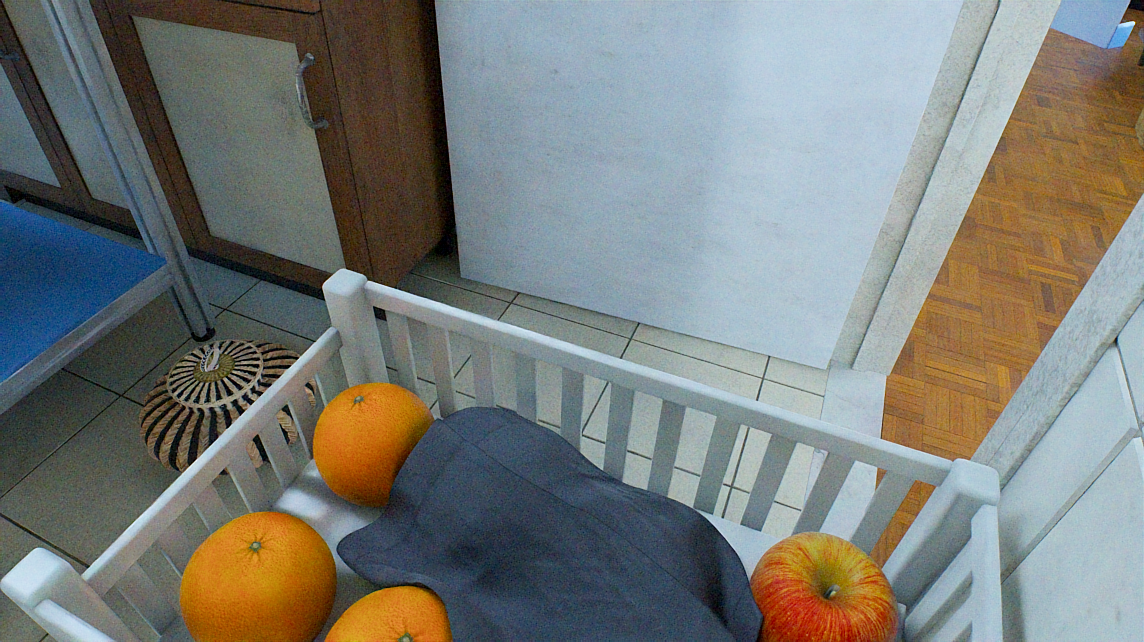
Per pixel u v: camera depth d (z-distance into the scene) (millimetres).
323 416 401
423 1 1294
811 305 1373
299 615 324
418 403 415
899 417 1377
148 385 1390
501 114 1346
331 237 1366
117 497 1186
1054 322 1615
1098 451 278
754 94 1150
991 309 1646
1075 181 2153
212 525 380
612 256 1472
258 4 1084
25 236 1375
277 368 1270
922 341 1552
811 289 1350
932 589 428
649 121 1248
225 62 1187
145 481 1214
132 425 1310
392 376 1429
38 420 1310
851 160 1162
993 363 1502
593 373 391
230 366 1209
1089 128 2470
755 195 1266
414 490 378
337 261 1406
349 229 1319
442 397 471
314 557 338
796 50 1082
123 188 1239
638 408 1380
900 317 1367
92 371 1414
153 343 1483
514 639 337
